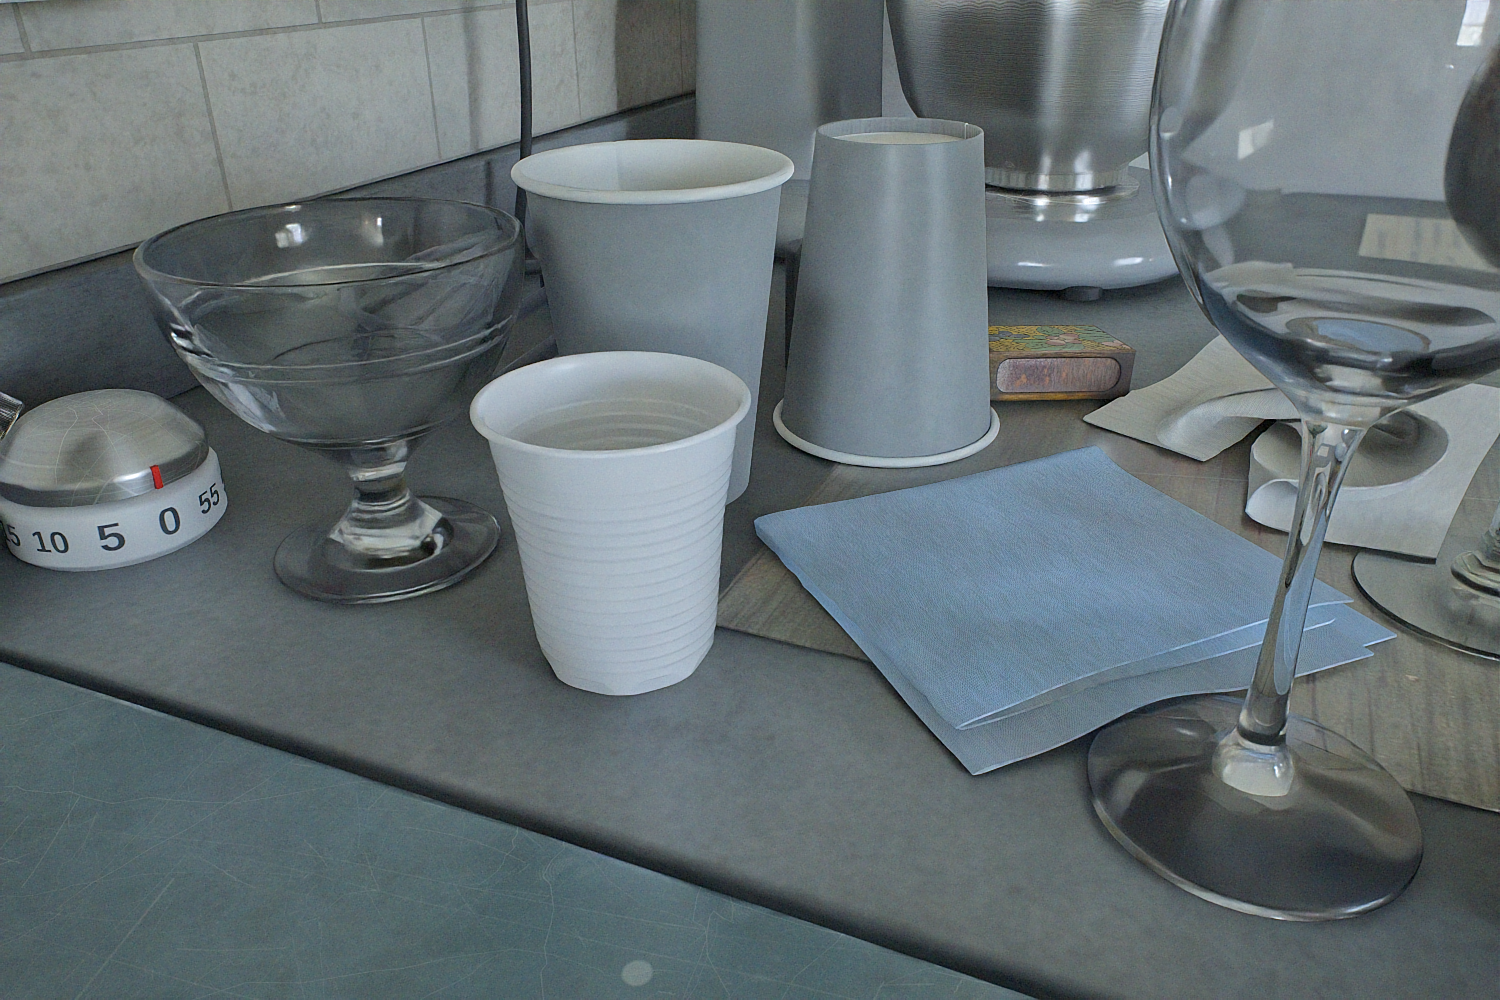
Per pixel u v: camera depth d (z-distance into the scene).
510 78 0.694
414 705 0.302
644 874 0.239
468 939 0.224
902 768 0.278
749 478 0.423
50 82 0.440
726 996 0.212
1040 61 0.584
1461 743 0.284
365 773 0.285
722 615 0.337
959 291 0.413
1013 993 0.213
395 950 0.222
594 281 0.353
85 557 0.362
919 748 0.285
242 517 0.399
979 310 0.425
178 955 0.222
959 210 0.403
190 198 0.504
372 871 0.240
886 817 0.263
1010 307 0.606
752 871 0.249
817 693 0.305
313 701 0.304
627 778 0.276
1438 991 0.221
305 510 0.403
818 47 0.694
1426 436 0.421
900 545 0.365
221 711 0.302
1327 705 0.297
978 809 0.265
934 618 0.327
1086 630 0.321
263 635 0.333
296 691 0.308
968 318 0.419
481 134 0.678
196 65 0.496
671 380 0.320
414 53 0.615
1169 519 0.379
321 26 0.555
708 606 0.306
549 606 0.295
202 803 0.260
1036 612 0.329
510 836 0.249
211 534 0.388
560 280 0.362
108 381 0.469
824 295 0.419
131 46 0.467
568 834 0.264
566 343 0.376
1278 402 0.430
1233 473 0.420
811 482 0.420
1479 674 0.309
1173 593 0.338
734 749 0.285
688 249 0.346
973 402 0.433
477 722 0.296
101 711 0.290
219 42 0.504
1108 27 0.569
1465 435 0.448
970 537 0.369
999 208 0.643
